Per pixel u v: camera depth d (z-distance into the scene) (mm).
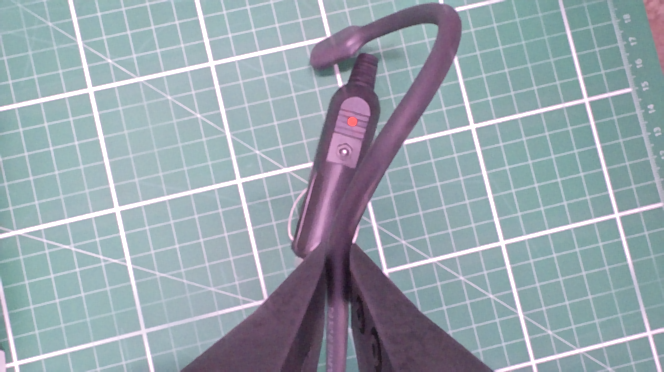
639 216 194
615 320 191
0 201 184
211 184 188
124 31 190
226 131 189
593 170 194
